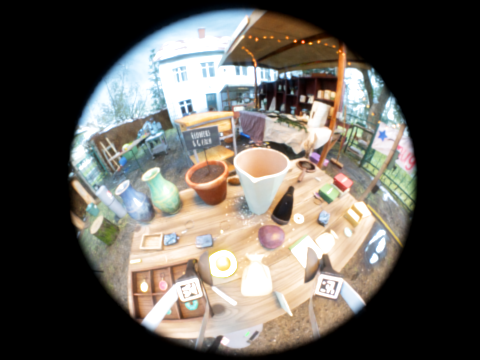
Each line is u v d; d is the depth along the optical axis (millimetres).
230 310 152
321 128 1101
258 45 939
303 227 309
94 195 1491
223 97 6731
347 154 2284
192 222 350
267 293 179
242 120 2660
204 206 404
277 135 1569
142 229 314
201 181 343
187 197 443
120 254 711
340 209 333
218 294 184
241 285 198
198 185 302
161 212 382
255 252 269
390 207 859
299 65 1464
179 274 212
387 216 781
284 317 417
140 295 134
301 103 1544
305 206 370
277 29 491
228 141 2902
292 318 396
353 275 500
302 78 1171
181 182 1731
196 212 383
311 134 981
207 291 188
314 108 880
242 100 7440
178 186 1656
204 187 305
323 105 864
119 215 1095
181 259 250
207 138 289
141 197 296
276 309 146
